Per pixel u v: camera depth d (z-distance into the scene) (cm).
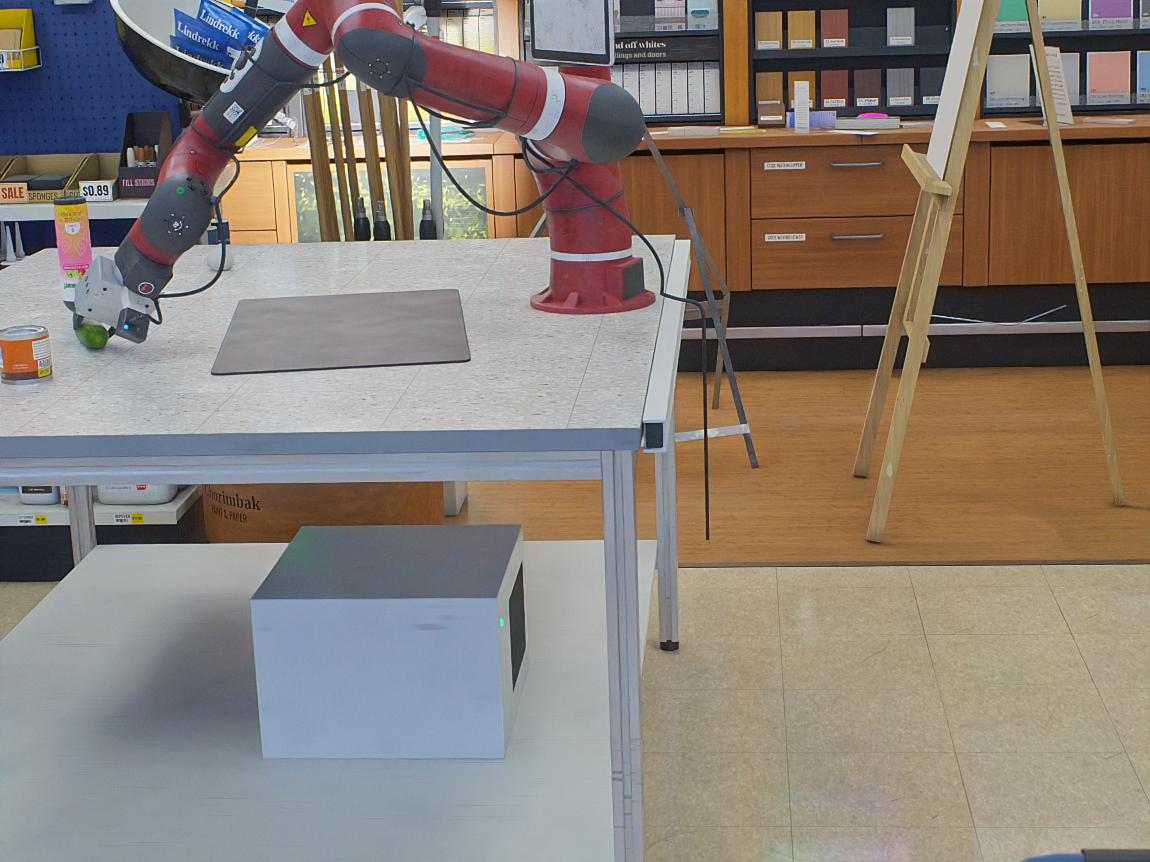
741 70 666.0
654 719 380.6
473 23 674.4
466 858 276.3
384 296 341.2
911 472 539.7
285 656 307.0
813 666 404.3
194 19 444.7
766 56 666.1
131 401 273.4
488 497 530.6
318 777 304.3
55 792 302.3
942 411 603.1
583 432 250.6
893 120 643.6
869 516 502.2
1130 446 557.4
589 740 314.3
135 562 411.1
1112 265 642.8
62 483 259.0
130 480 258.1
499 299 337.1
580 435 250.7
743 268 652.8
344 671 306.9
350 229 500.9
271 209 660.4
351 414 261.7
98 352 306.1
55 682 346.8
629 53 670.6
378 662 306.1
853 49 663.5
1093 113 662.1
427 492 469.9
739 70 666.0
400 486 461.2
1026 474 533.9
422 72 281.7
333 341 305.9
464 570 315.1
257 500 455.4
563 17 319.6
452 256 381.8
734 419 602.6
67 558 472.6
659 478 406.2
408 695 307.1
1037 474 533.5
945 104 488.1
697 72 672.8
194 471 257.9
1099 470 535.2
